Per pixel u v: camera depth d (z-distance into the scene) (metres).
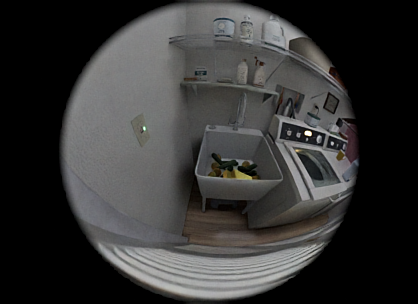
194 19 0.384
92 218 0.086
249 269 0.094
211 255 0.232
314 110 0.703
